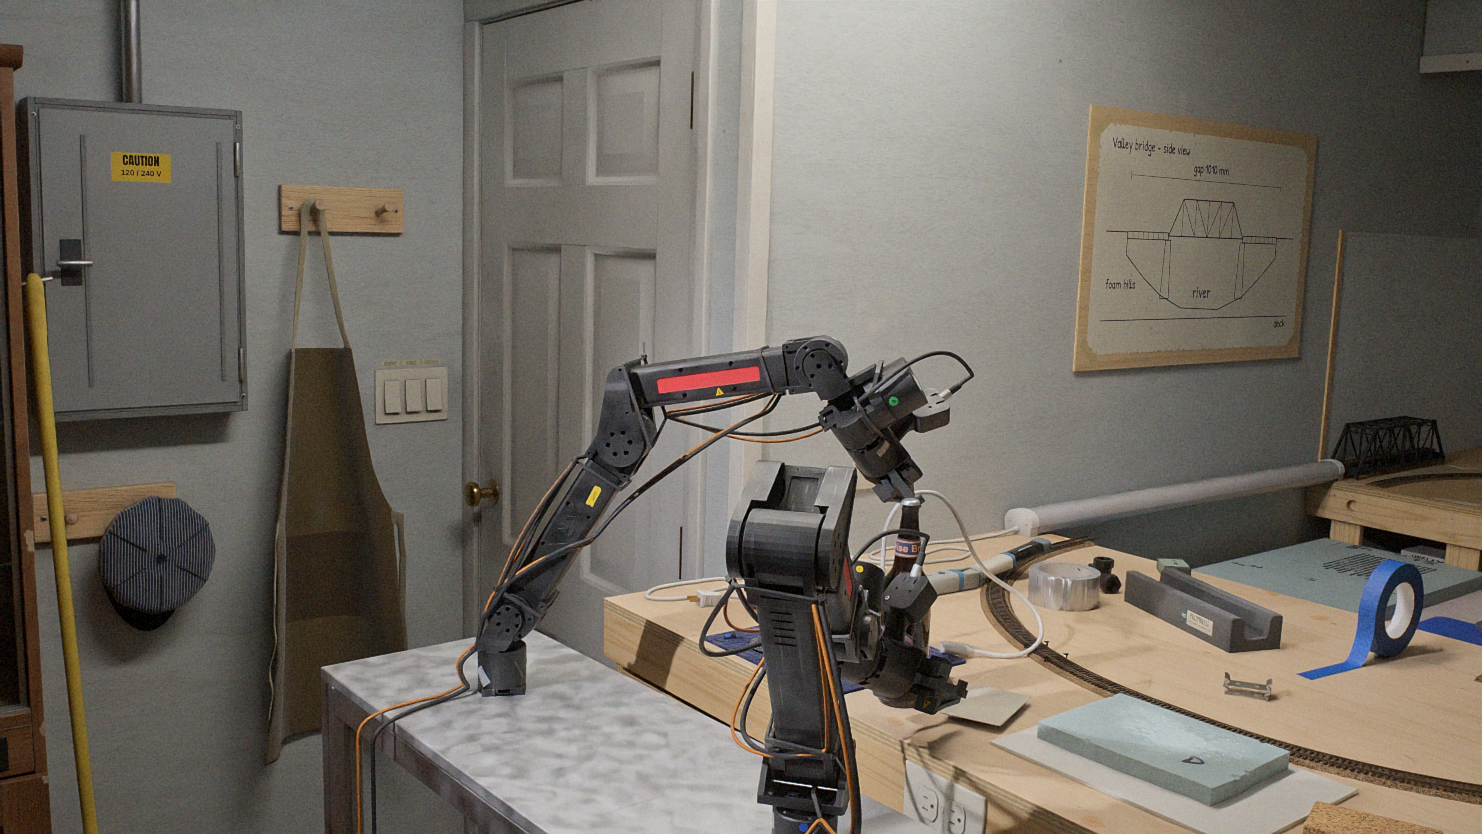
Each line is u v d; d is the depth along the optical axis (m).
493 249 2.656
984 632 1.767
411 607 2.780
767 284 1.981
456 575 2.835
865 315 2.111
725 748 1.456
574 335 2.407
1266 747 1.326
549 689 1.623
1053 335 2.401
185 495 2.465
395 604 2.592
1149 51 2.462
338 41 2.523
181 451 2.449
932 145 2.151
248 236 2.471
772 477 1.071
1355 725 1.456
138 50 2.260
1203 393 2.721
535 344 2.541
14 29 2.185
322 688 1.674
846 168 2.045
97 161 2.207
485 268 2.691
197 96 2.380
